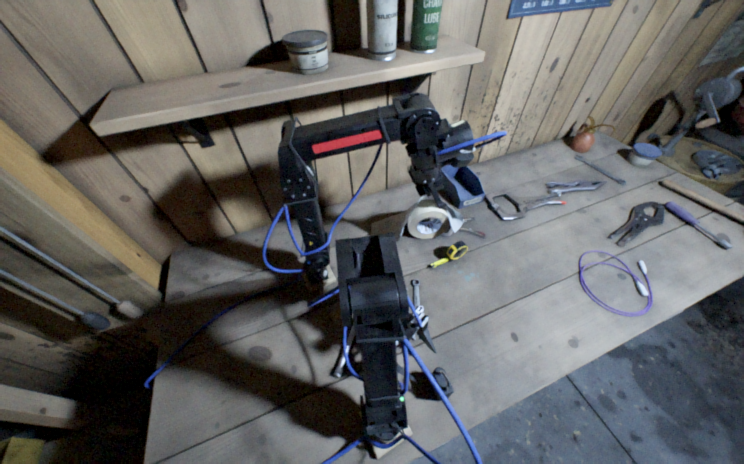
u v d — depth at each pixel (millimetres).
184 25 543
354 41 674
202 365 657
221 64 605
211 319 727
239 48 598
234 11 554
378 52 605
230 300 770
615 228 901
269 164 814
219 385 627
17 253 559
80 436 1020
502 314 718
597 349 654
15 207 502
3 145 517
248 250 887
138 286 735
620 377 1351
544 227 913
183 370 651
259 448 549
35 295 639
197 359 667
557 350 655
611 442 1187
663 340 1461
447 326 702
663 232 884
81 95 554
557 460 1153
